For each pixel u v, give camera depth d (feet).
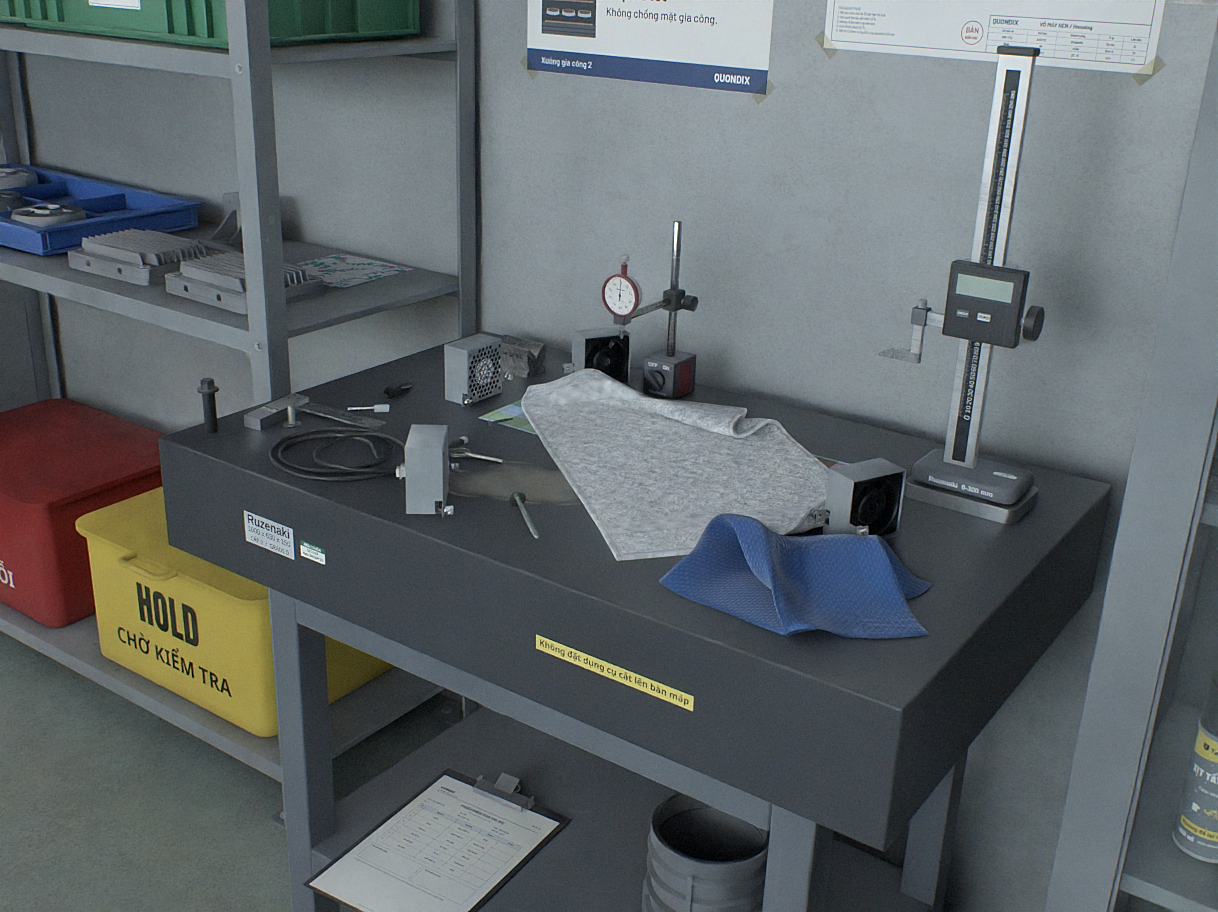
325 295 6.773
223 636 7.188
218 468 5.202
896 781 3.758
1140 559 3.959
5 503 8.182
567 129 6.617
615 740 4.696
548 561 4.441
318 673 5.811
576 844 6.145
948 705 4.018
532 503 4.885
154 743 7.865
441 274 7.254
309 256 7.551
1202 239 3.602
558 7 6.436
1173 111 4.966
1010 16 5.209
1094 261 5.294
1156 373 3.776
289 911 6.566
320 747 5.942
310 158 7.755
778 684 3.882
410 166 7.310
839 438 5.618
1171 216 5.077
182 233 8.001
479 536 4.607
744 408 5.897
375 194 7.529
